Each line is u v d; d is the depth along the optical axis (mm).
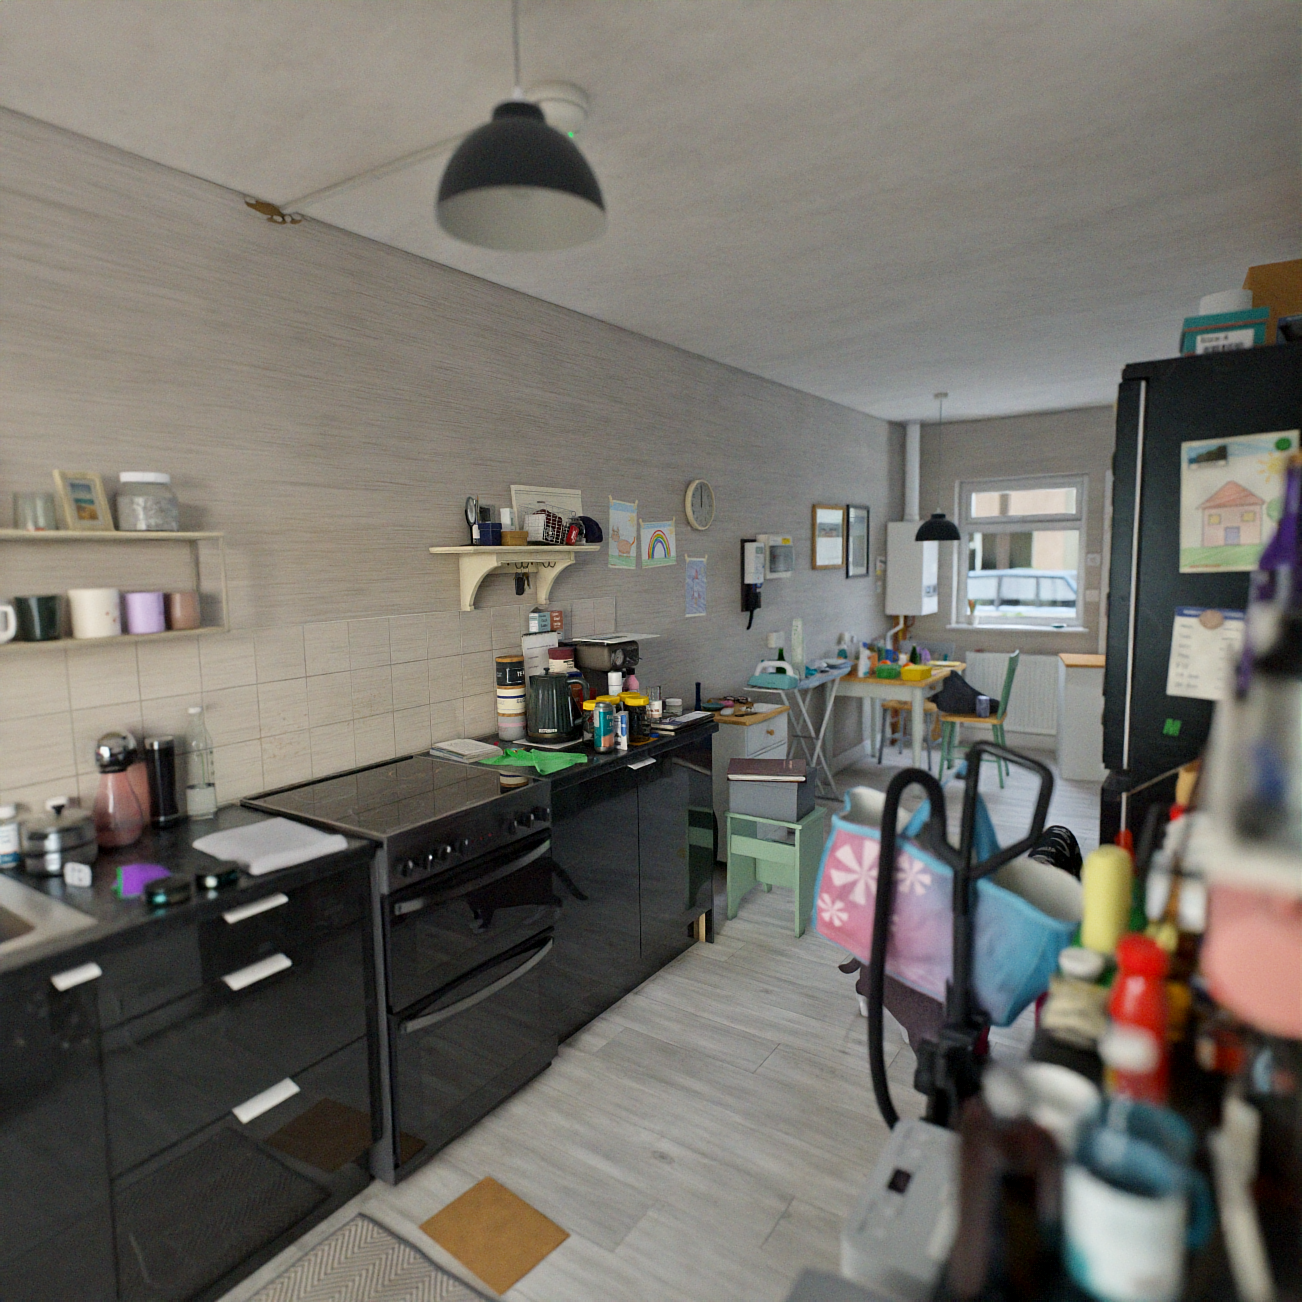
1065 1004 1182
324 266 2534
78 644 1907
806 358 4418
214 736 2317
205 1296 1830
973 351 4346
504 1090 2397
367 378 2674
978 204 2488
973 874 1661
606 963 2857
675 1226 2025
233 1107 1794
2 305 1892
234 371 2324
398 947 2061
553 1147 2299
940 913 1736
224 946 1759
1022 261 2994
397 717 2822
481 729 3144
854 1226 1314
